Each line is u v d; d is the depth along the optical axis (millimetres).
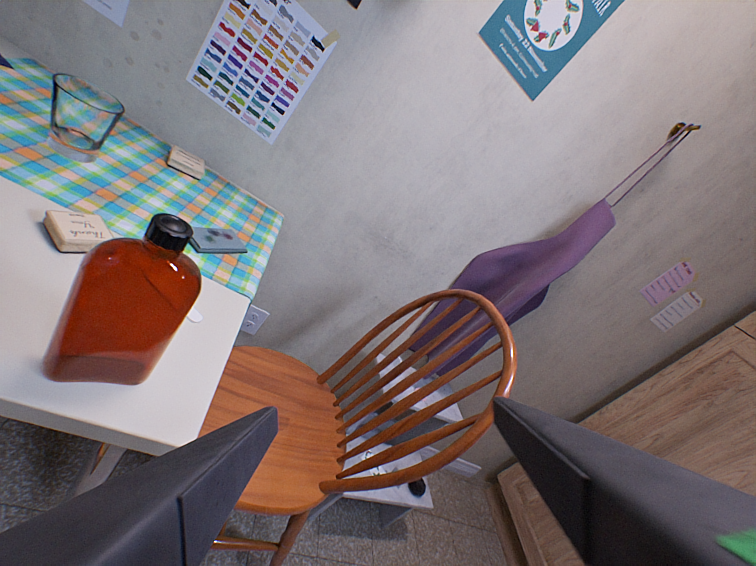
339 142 880
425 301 956
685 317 1382
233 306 577
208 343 492
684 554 58
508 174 974
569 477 90
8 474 798
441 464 663
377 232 1031
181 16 712
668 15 801
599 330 1373
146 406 381
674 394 1387
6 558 61
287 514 706
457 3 748
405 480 689
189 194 722
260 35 742
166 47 737
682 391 1370
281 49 759
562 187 1014
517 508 1652
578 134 932
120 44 726
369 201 975
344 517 1262
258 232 795
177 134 831
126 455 968
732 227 1160
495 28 779
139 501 78
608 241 1138
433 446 1715
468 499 1775
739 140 991
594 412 1698
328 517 1223
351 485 746
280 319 1174
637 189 1043
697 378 1355
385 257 1082
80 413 338
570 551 1404
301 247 1033
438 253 1095
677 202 1083
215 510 97
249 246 731
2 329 344
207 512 93
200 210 707
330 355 1293
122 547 66
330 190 946
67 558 60
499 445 1776
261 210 882
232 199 825
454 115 873
